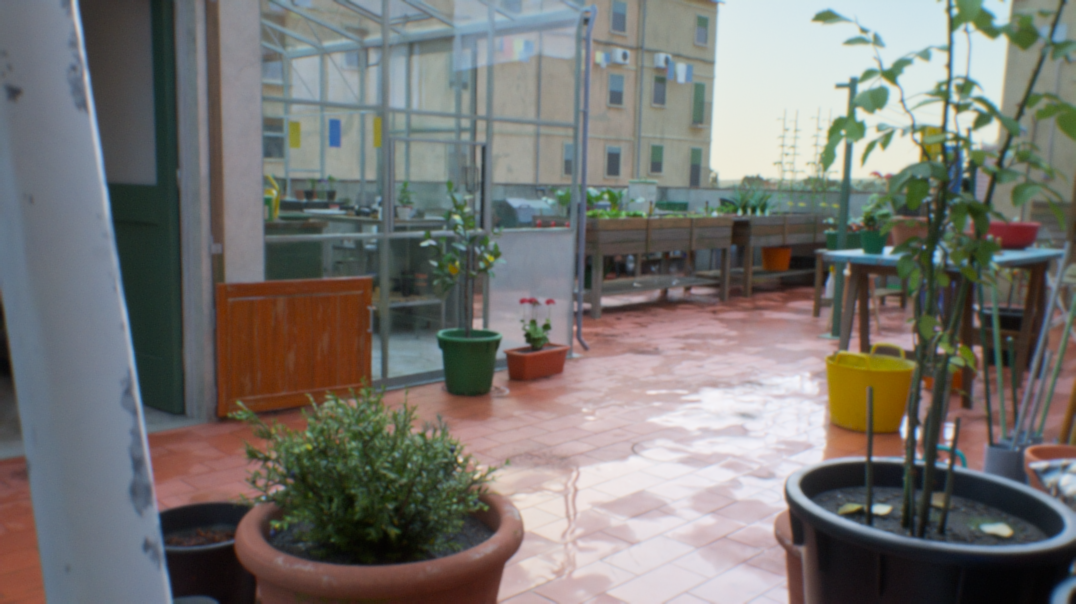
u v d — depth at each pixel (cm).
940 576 107.3
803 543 123.8
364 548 178.5
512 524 178.2
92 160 29.2
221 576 204.9
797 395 480.4
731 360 571.5
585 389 481.6
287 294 407.9
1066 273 648.8
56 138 28.6
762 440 393.9
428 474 159.1
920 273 119.1
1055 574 112.7
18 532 275.5
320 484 169.0
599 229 718.2
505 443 379.5
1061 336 701.6
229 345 396.2
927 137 104.9
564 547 273.5
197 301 395.9
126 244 425.9
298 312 412.4
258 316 402.0
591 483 331.8
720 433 403.1
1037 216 867.6
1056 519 118.8
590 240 725.0
